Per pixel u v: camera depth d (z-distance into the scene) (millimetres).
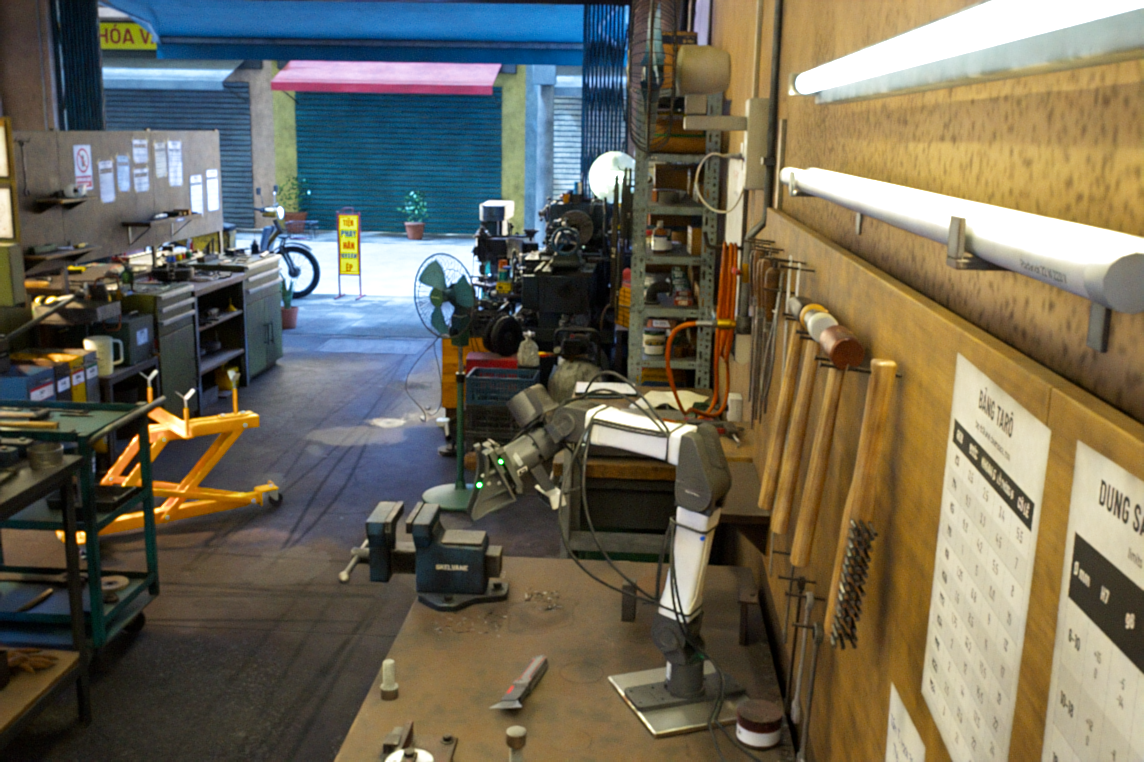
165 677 3699
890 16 1321
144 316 6225
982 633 786
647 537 3058
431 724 1802
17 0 9263
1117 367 658
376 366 8590
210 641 3964
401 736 1689
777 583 1921
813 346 1400
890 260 1278
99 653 3855
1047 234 564
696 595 1835
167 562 4669
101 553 4750
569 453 3022
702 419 2724
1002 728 736
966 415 842
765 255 2071
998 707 746
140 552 4771
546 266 7081
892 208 886
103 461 5832
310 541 4940
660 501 3192
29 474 3063
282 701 3561
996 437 770
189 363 6819
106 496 3892
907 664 998
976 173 954
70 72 9472
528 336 6294
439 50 10772
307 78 18029
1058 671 643
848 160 1567
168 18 10250
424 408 7332
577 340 6156
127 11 10181
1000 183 889
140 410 3657
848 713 1259
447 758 1688
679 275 4618
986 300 915
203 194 8045
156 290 6483
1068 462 641
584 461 1827
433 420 7035
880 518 1129
